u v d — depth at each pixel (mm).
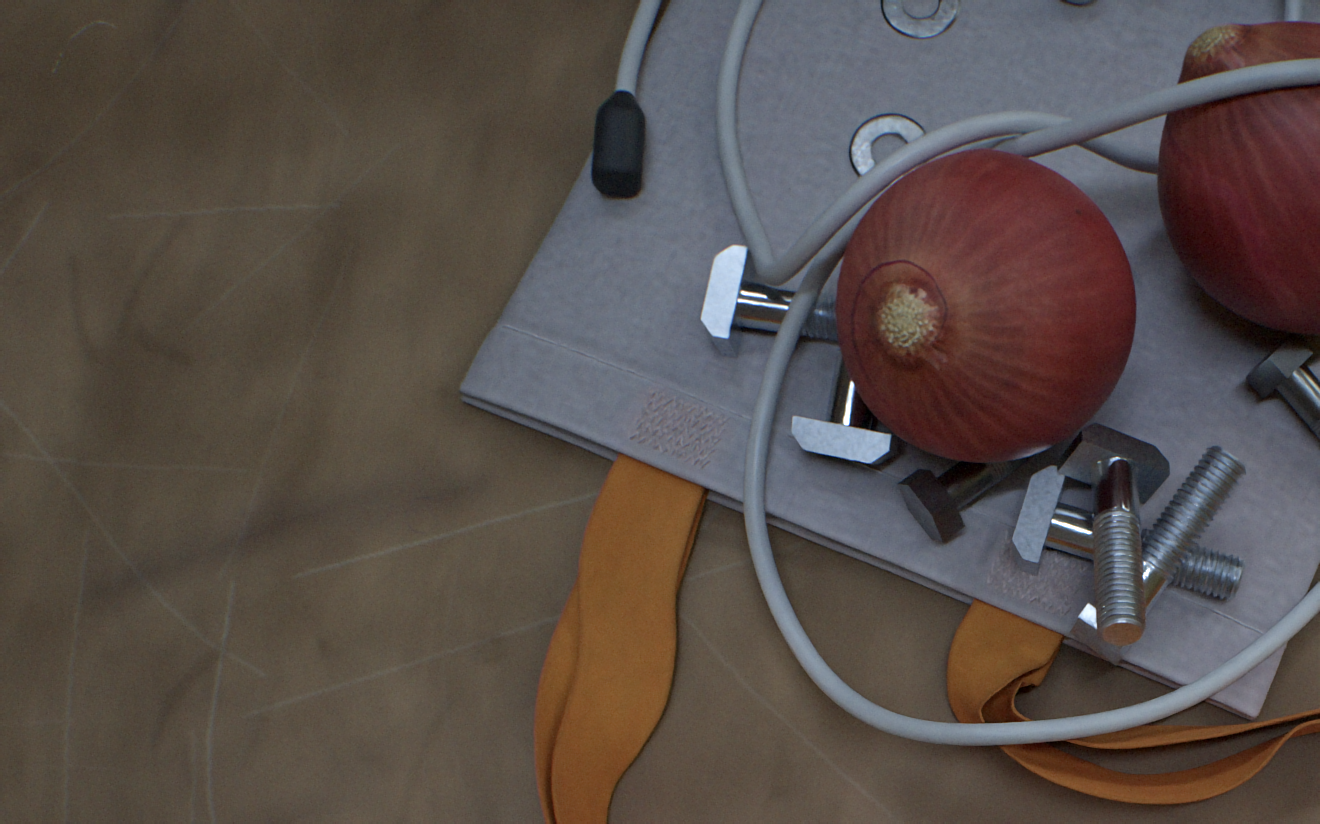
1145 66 409
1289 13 402
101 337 411
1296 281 350
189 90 420
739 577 403
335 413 408
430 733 398
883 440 382
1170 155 349
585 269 405
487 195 416
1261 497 397
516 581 403
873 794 396
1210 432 397
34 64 421
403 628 401
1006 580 392
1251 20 411
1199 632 392
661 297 402
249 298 412
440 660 400
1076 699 399
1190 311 401
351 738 398
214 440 407
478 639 401
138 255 414
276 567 403
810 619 402
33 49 422
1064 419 347
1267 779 397
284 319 411
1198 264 360
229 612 402
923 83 408
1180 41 410
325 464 407
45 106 419
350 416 408
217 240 414
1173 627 392
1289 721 399
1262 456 398
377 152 417
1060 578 392
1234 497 396
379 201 415
